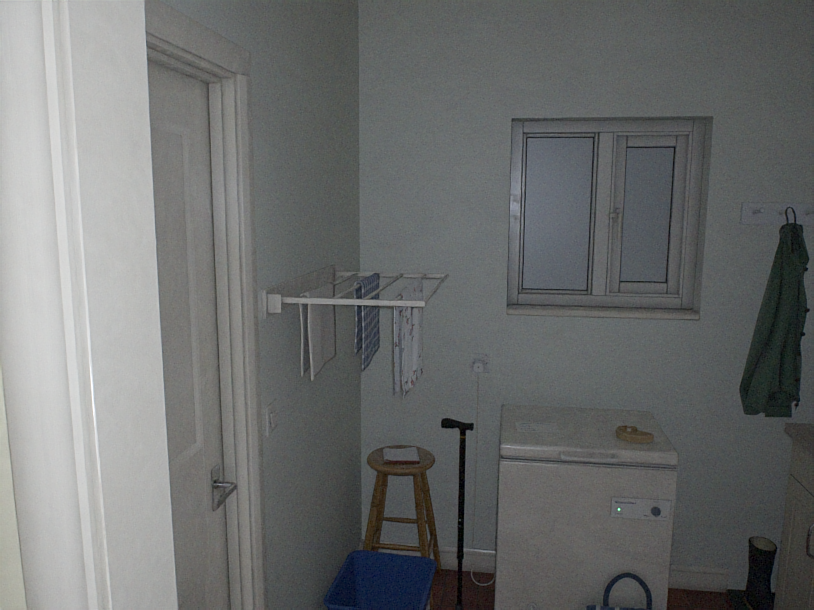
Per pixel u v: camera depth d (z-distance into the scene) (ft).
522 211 9.533
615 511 7.640
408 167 9.321
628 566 7.733
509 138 9.038
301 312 5.995
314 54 7.139
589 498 7.681
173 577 2.015
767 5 8.268
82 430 1.589
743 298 8.870
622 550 7.715
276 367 6.247
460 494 8.707
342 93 8.370
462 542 8.818
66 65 1.476
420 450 9.560
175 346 4.773
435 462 9.944
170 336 4.697
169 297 4.668
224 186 5.195
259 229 5.719
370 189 9.456
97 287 1.602
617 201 9.316
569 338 9.332
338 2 8.043
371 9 9.062
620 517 7.656
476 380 9.644
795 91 8.371
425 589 7.963
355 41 8.971
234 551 5.681
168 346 4.673
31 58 1.458
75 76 1.492
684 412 9.234
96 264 1.595
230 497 5.604
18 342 1.552
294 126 6.557
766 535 9.315
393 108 9.226
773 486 9.193
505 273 9.334
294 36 6.468
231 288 5.347
